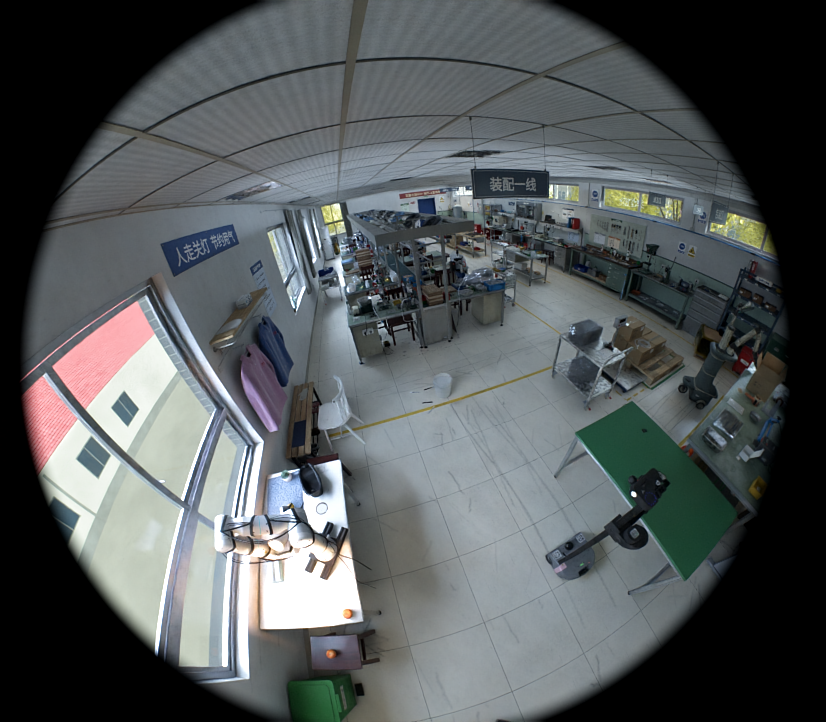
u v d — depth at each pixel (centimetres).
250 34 19.6
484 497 218.6
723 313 263.8
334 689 75.7
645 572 117.9
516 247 645.3
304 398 308.9
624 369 301.9
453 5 20.8
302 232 635.1
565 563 140.9
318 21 21.9
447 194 1347.2
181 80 22.9
